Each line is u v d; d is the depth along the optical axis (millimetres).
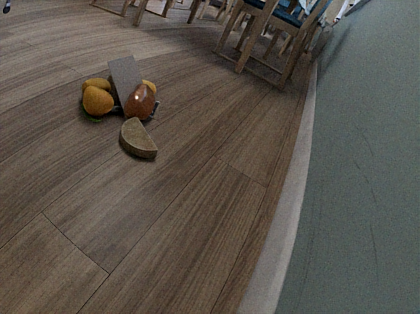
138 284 384
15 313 233
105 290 350
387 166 252
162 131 725
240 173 722
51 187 441
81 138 575
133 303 354
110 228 442
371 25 664
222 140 811
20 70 668
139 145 600
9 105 533
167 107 832
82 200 456
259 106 1151
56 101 633
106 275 371
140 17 1452
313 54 3371
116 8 1805
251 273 489
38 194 414
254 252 533
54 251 354
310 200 483
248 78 1416
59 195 438
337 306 193
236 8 1349
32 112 559
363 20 865
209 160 710
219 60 1477
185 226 518
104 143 596
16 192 388
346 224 284
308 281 285
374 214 231
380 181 254
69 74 763
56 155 503
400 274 138
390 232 185
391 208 204
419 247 133
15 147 457
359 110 460
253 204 648
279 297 331
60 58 825
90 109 608
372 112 381
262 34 3523
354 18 1215
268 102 1243
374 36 571
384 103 340
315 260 306
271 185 738
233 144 819
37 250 337
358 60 665
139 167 587
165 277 415
